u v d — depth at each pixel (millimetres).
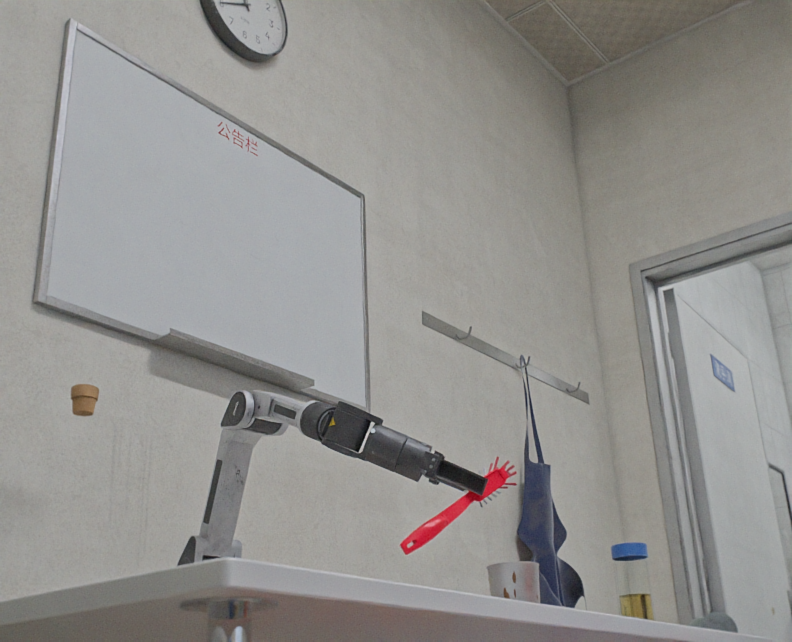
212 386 1953
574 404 3243
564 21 3613
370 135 2678
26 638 1105
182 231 1985
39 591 1537
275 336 2126
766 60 3436
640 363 3410
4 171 1696
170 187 1991
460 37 3299
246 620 868
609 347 3505
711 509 3282
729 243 3323
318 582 881
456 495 2542
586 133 3841
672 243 3464
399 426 2423
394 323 2526
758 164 3343
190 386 1906
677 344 3500
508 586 1407
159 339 1838
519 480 2821
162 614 945
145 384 1818
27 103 1774
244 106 2273
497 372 2888
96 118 1882
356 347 2349
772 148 3327
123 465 1730
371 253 2528
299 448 2109
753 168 3350
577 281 3533
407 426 2450
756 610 3418
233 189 2145
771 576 3690
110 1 2014
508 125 3418
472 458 2652
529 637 1318
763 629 3430
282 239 2234
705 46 3611
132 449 1755
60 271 1719
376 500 2272
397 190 2713
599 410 3387
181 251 1968
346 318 2348
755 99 3420
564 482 3039
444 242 2844
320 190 2403
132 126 1952
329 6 2687
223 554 1649
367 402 2318
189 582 822
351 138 2598
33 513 1565
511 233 3209
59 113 1808
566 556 2923
